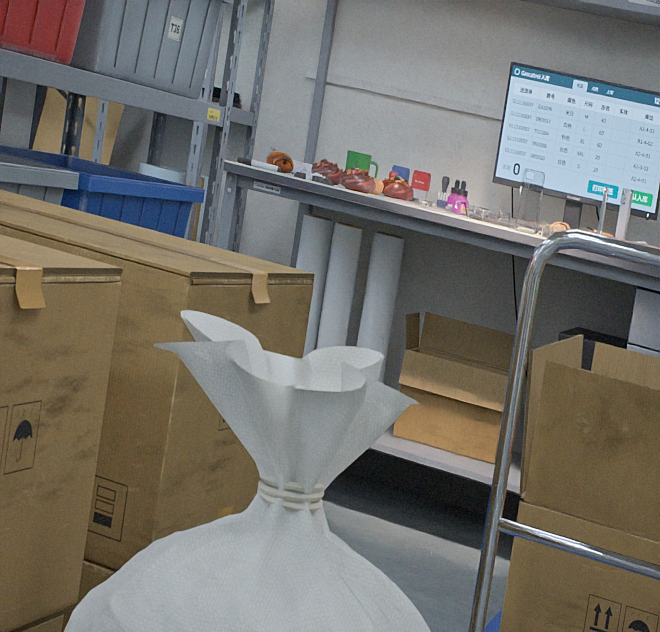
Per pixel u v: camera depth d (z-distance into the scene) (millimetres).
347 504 4815
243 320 1900
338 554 1347
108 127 5418
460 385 4733
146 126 5557
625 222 4587
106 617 1293
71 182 3100
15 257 1475
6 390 1419
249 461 1996
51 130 5483
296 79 5348
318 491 1352
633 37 4935
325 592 1283
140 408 1764
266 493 1342
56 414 1520
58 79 2960
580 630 2526
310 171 4896
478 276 5131
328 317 5028
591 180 4794
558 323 5038
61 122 5478
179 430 1777
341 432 1285
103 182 3218
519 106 4852
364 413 1333
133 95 3262
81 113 3899
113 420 1778
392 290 5021
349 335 5296
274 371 1436
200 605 1259
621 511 2496
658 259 2269
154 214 3526
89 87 3079
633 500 2489
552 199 5038
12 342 1415
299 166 4930
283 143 5370
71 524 1591
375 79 5246
